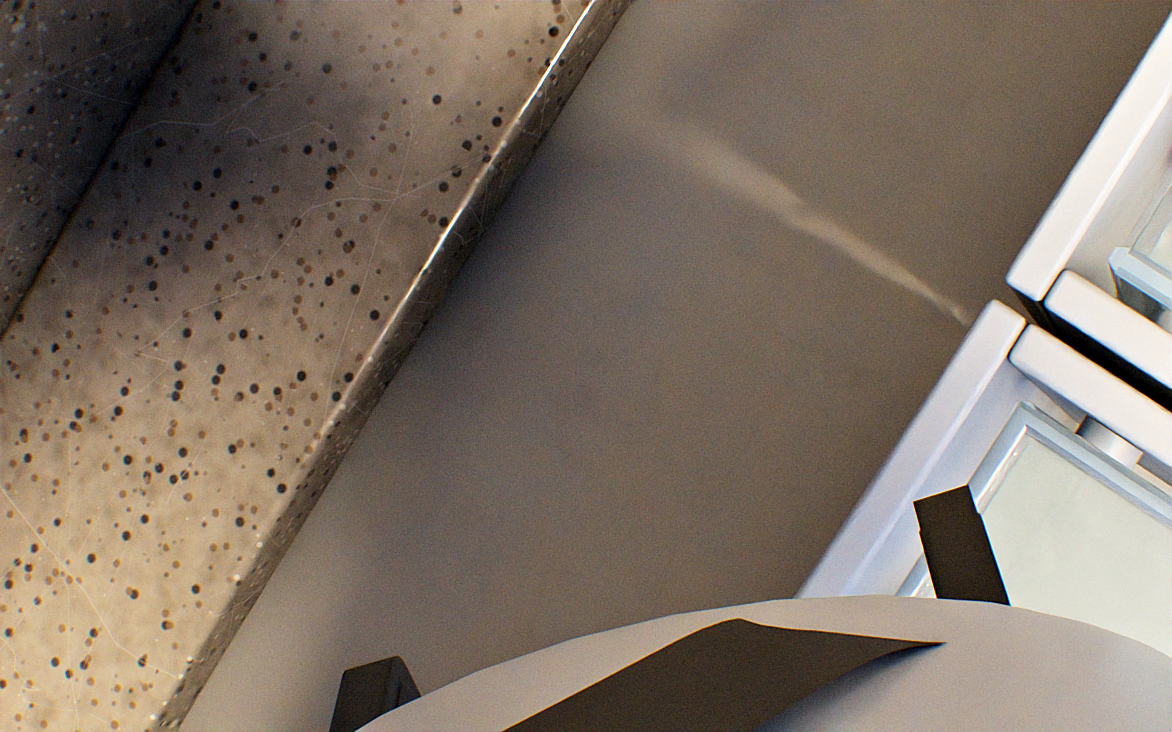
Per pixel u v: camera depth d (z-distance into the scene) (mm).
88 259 428
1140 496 189
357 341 404
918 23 392
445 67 403
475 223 406
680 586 398
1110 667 89
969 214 385
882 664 87
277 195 413
